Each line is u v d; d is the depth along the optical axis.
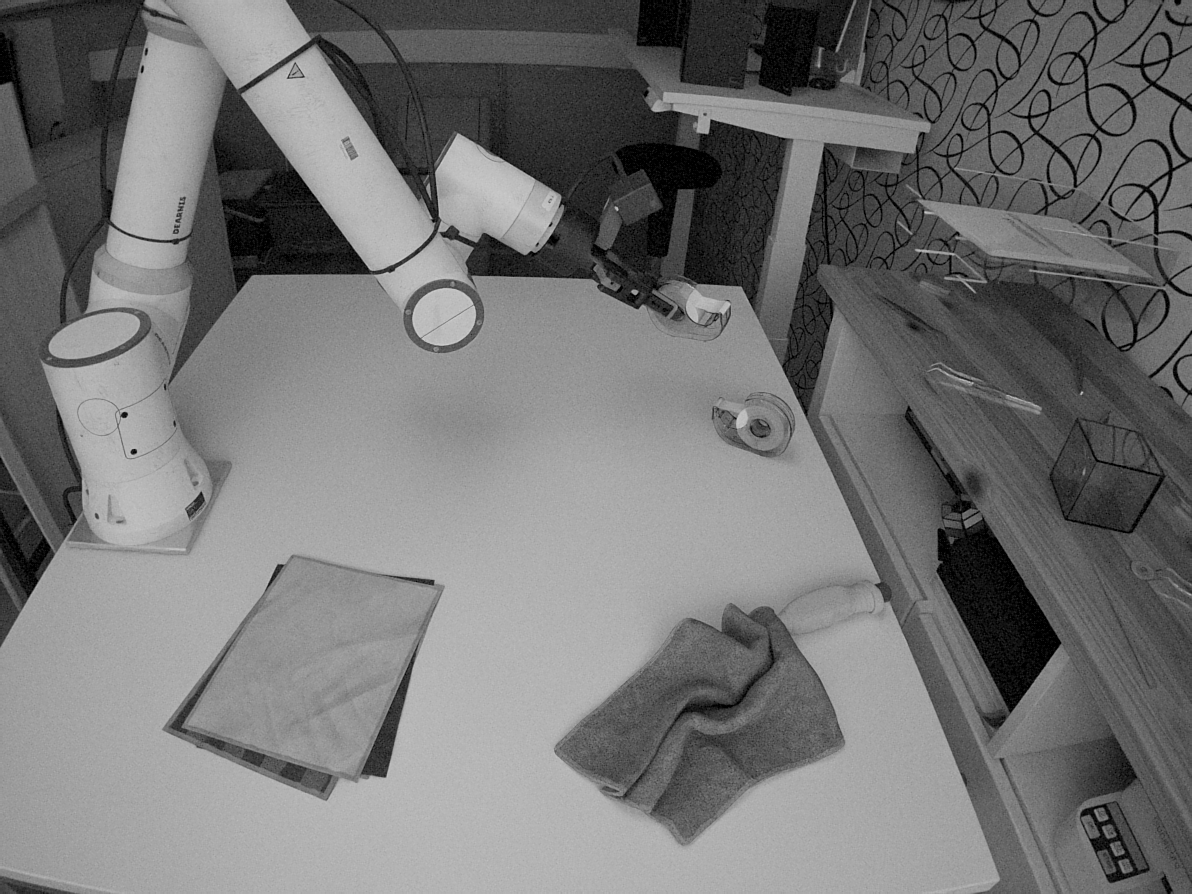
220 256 2.441
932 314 1.031
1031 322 1.050
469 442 0.909
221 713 0.570
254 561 0.721
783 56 1.536
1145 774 0.455
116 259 0.698
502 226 0.782
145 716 0.560
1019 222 0.998
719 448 0.935
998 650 0.750
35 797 0.480
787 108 1.479
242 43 0.515
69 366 0.595
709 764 0.568
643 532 0.802
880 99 1.698
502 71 3.469
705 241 3.818
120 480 0.677
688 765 0.572
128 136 0.644
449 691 0.621
